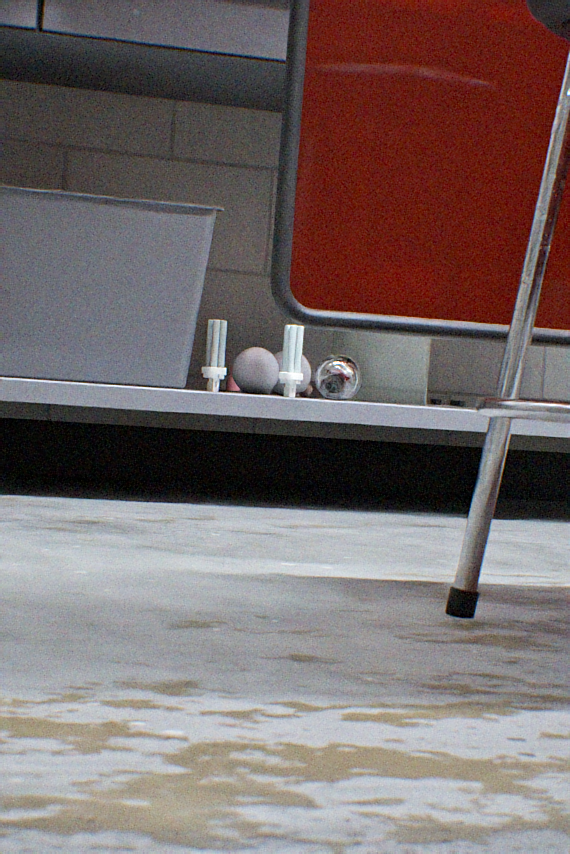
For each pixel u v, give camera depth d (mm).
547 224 1919
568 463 4200
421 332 2298
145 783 1060
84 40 3159
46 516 2802
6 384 3124
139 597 1907
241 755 1157
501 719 1351
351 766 1148
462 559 1935
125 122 3854
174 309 3335
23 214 3234
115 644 1576
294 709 1330
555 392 4183
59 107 3811
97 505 3090
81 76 3561
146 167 3872
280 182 2244
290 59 2240
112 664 1470
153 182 3878
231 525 2884
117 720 1241
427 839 977
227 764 1127
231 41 3218
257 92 3601
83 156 3831
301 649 1625
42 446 3831
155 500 3303
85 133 3830
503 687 1497
